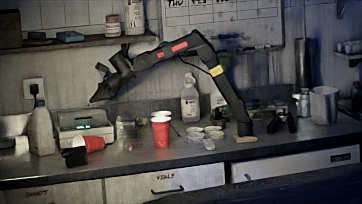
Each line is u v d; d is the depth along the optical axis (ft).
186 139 10.649
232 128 11.091
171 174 9.916
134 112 11.680
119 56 10.402
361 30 12.585
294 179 6.426
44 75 11.331
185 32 11.770
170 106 11.816
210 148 10.139
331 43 12.467
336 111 10.969
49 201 9.541
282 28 12.168
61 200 9.579
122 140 10.797
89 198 9.669
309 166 10.538
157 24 11.697
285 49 12.270
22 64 11.234
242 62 12.098
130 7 11.108
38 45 10.712
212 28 11.873
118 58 10.392
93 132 10.533
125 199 9.791
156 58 10.372
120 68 10.404
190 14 11.765
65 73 11.408
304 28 11.926
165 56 10.360
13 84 11.225
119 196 9.767
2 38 10.576
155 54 10.367
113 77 10.410
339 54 12.269
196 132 10.760
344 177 6.360
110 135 10.598
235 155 10.072
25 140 11.008
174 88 11.855
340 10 12.430
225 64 11.650
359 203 5.771
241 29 11.994
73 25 11.378
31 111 11.327
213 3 11.842
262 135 10.658
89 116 10.630
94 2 11.426
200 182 10.029
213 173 10.063
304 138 10.391
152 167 9.799
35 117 10.207
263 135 10.655
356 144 10.707
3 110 11.220
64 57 11.383
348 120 11.104
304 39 12.168
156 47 10.569
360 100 12.033
